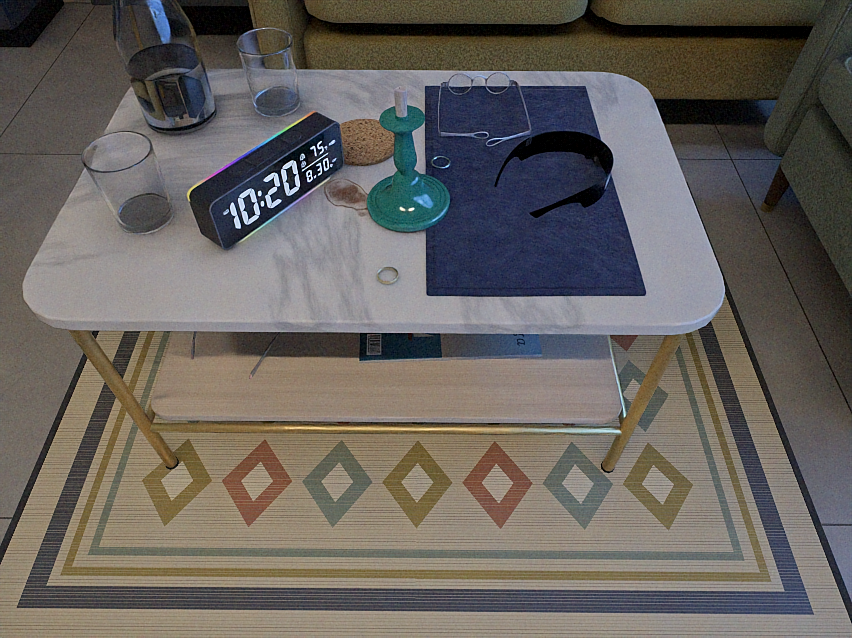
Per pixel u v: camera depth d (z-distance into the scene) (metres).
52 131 1.578
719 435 1.046
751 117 1.629
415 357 0.956
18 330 1.183
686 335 1.177
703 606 0.878
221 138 0.857
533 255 0.716
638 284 0.689
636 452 1.026
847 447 1.038
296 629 0.857
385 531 0.942
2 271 1.278
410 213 0.742
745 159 1.519
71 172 1.477
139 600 0.880
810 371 1.133
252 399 0.918
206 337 0.988
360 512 0.961
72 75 1.741
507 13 1.227
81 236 0.736
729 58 1.332
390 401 0.917
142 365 1.129
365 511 0.962
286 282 0.692
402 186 0.730
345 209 0.767
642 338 1.172
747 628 0.861
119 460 1.013
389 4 1.215
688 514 0.961
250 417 0.903
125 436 1.040
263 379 0.940
